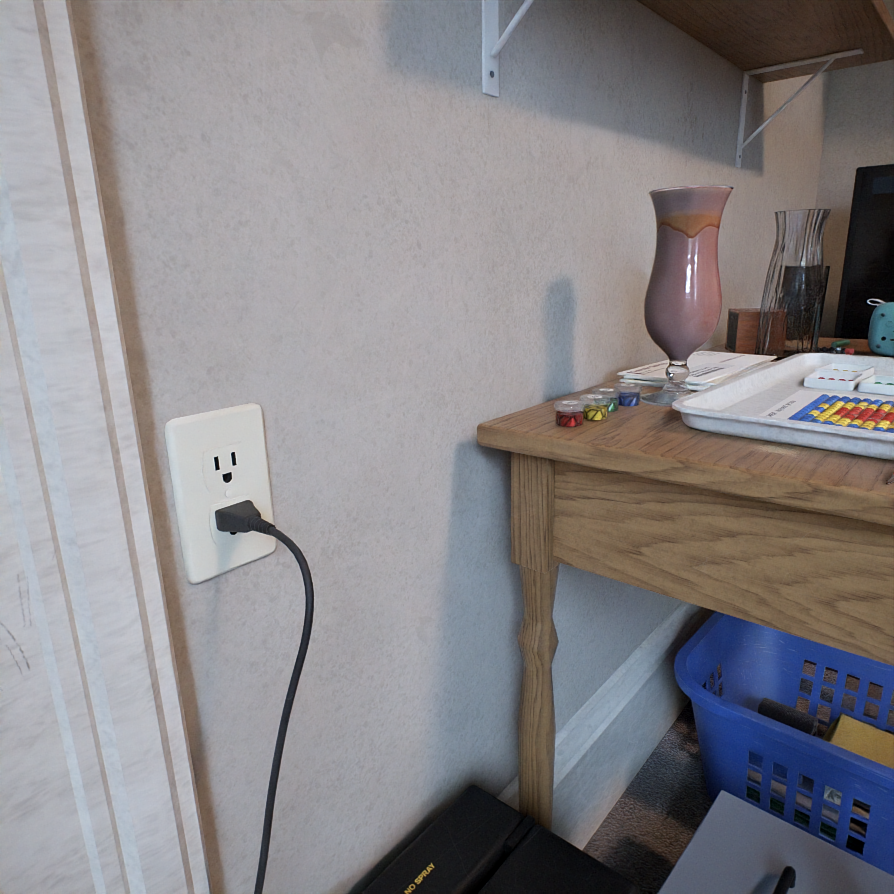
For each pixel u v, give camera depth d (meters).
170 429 0.402
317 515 0.511
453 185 0.572
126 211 0.367
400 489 0.581
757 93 1.139
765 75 1.099
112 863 0.399
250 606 0.475
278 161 0.436
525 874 0.575
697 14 0.813
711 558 0.527
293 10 0.427
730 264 1.170
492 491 0.695
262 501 0.462
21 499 0.330
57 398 0.329
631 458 0.514
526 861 0.588
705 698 0.965
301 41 0.435
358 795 0.602
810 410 0.590
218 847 0.487
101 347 0.343
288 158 0.441
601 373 0.847
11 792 0.353
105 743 0.384
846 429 0.474
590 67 0.713
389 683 0.612
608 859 0.989
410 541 0.603
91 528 0.351
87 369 0.336
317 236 0.469
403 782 0.653
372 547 0.565
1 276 0.309
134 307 0.378
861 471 0.449
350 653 0.564
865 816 0.940
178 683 0.413
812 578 0.480
